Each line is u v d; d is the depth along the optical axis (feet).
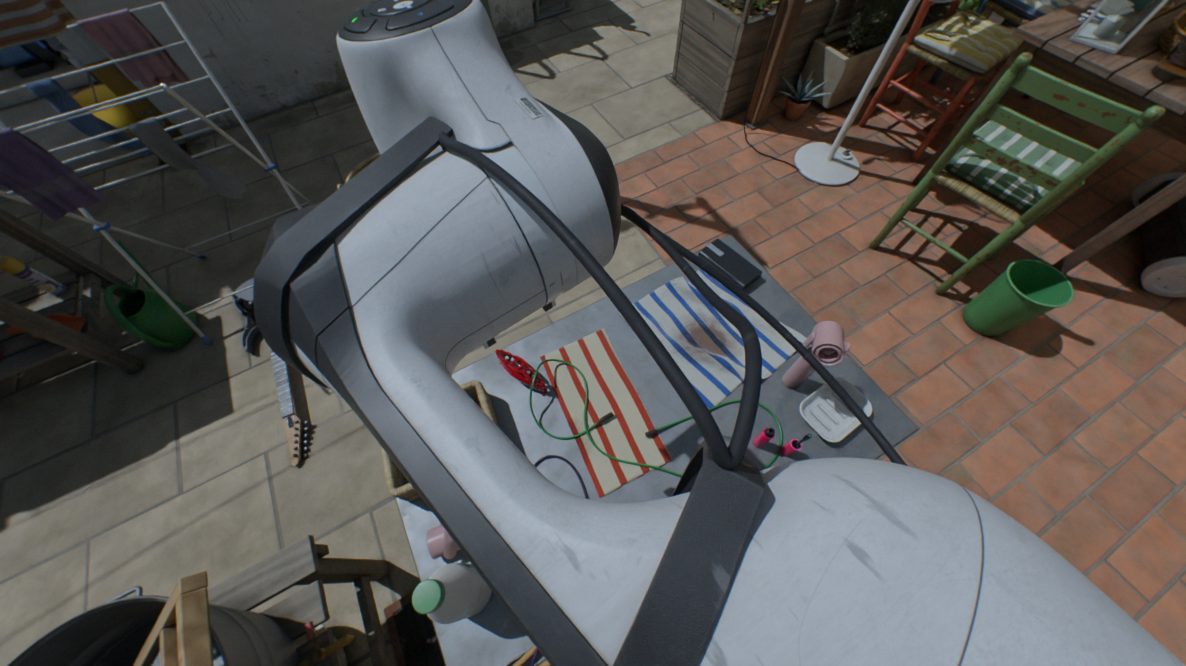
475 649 2.175
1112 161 7.399
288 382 5.690
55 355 5.363
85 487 5.293
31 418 5.778
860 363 5.730
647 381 2.861
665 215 7.164
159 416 5.720
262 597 3.338
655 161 7.831
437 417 0.505
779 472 0.474
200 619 2.137
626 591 0.397
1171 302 6.002
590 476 2.569
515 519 0.447
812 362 0.838
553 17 10.552
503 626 2.218
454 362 0.698
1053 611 0.338
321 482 5.218
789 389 2.795
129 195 7.914
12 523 5.114
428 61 0.651
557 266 0.694
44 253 5.628
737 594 0.375
